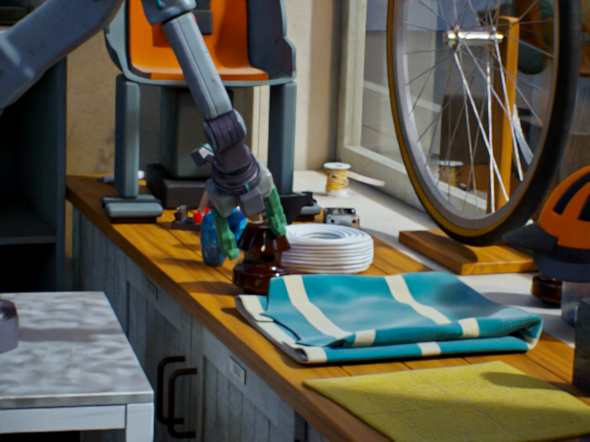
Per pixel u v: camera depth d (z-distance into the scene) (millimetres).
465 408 1948
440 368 2102
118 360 2319
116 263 3029
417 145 2924
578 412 1944
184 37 2209
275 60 3158
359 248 2580
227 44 3218
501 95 2723
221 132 2230
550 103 2435
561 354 2205
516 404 1970
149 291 2727
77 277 3356
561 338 2288
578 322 2042
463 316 2306
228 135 2233
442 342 2166
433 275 2440
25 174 3547
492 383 2051
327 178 3253
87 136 3722
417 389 2015
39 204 3408
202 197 2890
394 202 3223
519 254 2714
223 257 2612
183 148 3054
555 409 1956
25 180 3549
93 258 3210
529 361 2166
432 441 1824
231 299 2427
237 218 2710
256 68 3202
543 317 2398
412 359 2155
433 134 2834
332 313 2309
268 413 2168
